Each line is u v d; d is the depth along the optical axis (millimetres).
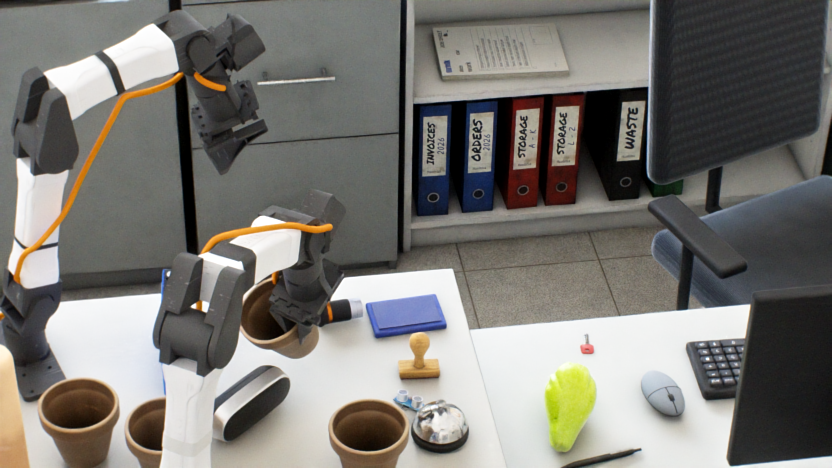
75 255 4339
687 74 3720
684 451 2993
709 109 3791
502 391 3096
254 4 4018
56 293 2810
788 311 2635
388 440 2691
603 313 4425
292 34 4077
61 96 2615
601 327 3229
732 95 3806
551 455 2980
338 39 4104
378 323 2944
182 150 4757
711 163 3862
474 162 4490
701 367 3127
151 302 2994
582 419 2985
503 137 4545
